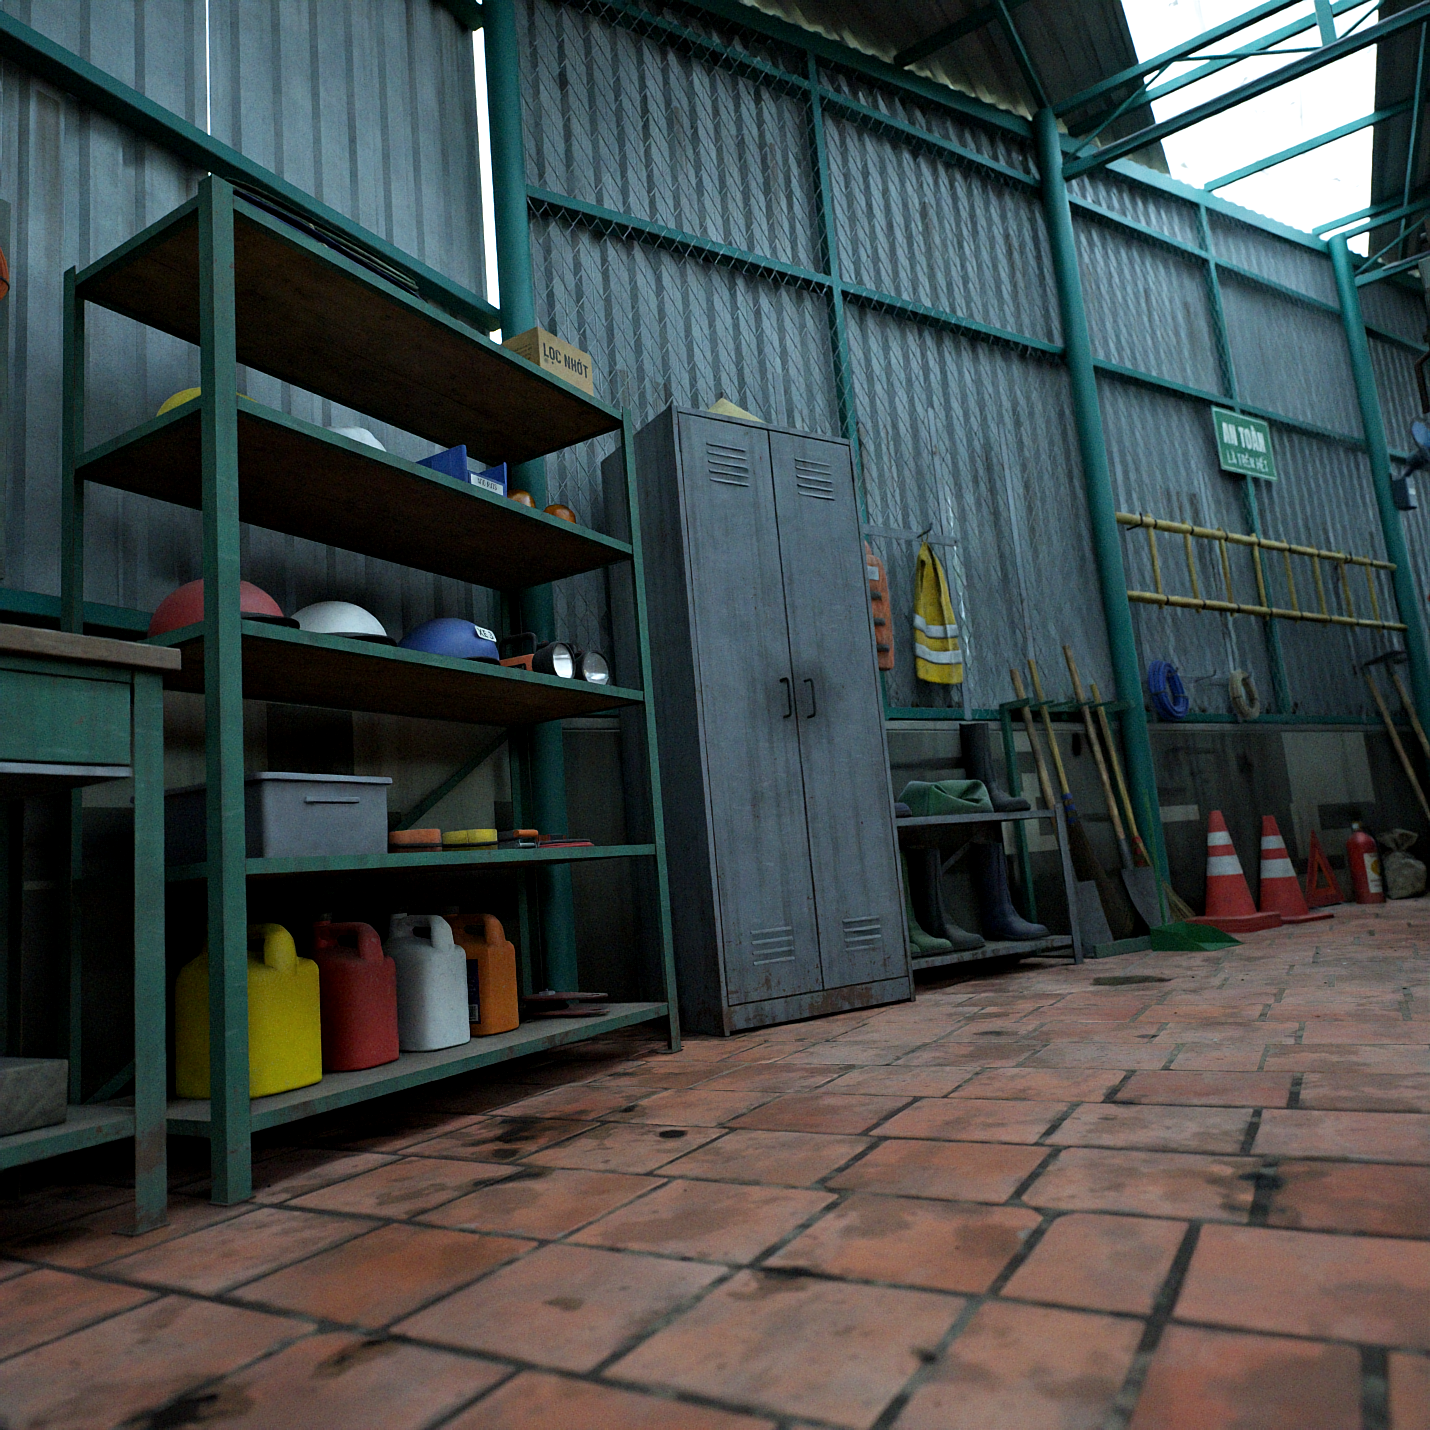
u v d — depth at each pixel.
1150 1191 1.296
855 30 4.617
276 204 2.087
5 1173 1.743
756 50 4.229
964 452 4.648
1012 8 4.544
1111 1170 1.391
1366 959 3.250
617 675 3.344
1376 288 7.253
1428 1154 1.343
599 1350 0.987
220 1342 1.083
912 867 3.807
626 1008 2.637
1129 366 5.432
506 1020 2.381
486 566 2.829
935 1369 0.894
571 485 3.495
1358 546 6.453
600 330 3.700
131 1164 1.926
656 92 4.038
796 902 3.017
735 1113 1.914
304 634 1.871
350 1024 2.020
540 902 3.019
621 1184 1.525
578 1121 1.958
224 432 1.789
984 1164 1.469
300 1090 1.849
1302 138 5.873
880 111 4.589
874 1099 1.926
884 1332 0.972
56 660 1.508
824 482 3.363
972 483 4.635
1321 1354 0.863
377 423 2.931
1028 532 4.790
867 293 4.335
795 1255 1.185
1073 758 4.526
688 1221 1.335
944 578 4.440
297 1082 1.857
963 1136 1.622
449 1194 1.553
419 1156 1.807
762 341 4.086
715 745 2.960
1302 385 6.248
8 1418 0.953
